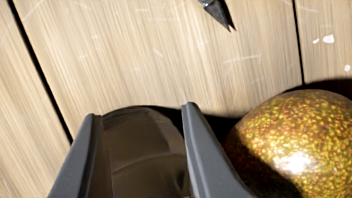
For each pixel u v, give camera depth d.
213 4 0.309
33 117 0.314
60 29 0.292
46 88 0.309
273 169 0.317
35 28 0.286
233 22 0.324
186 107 0.114
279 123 0.321
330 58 0.364
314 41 0.352
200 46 0.326
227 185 0.090
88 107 0.323
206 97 0.347
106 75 0.316
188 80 0.336
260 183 0.325
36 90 0.306
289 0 0.329
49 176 0.340
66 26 0.292
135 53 0.314
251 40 0.335
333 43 0.358
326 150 0.308
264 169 0.320
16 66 0.294
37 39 0.290
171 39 0.317
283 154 0.314
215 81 0.343
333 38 0.355
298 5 0.333
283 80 0.360
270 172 0.318
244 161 0.329
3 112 0.306
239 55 0.338
